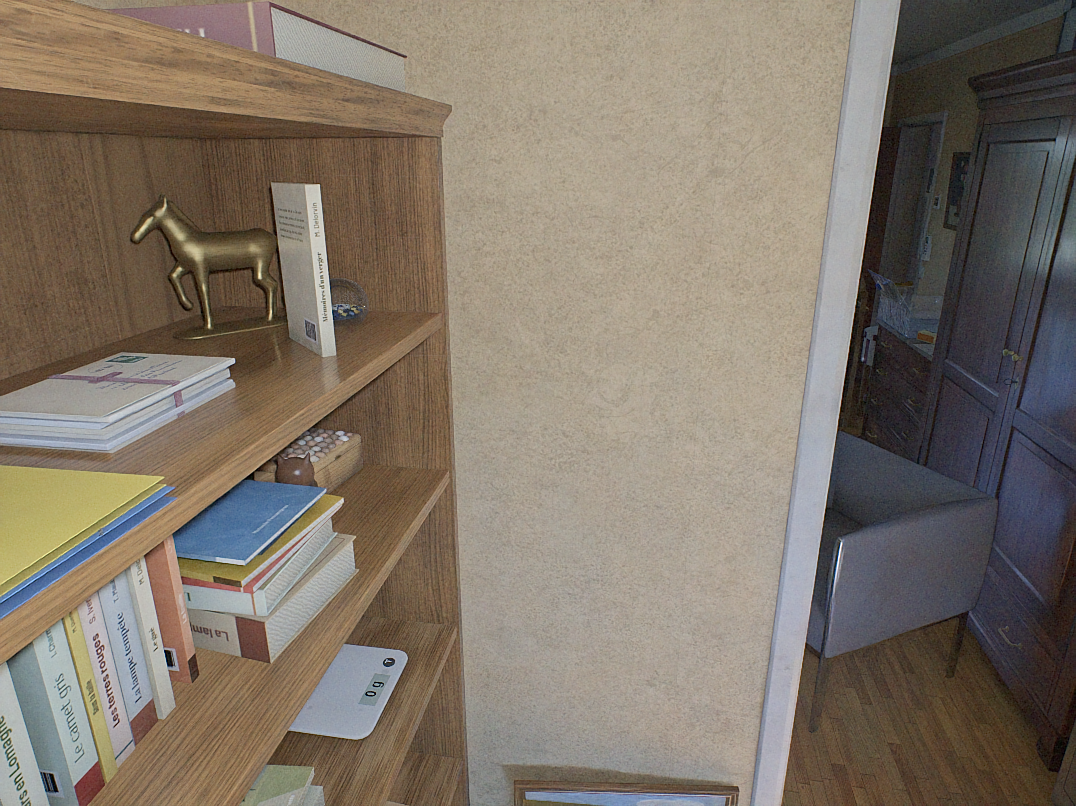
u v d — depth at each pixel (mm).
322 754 886
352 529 872
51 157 716
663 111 1048
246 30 533
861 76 980
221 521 681
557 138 1086
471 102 1090
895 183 5469
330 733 896
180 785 514
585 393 1212
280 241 785
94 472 436
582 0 1019
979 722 2310
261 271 861
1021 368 2382
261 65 471
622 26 1021
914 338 3694
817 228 1064
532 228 1137
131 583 533
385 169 914
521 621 1388
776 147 1038
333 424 1050
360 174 922
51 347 728
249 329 860
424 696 982
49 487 416
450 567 1098
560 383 1214
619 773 1471
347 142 911
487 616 1398
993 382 2583
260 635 631
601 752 1461
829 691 2447
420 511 918
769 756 1378
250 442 519
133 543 396
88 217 767
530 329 1192
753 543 1250
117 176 805
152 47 373
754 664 1330
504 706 1465
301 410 586
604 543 1301
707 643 1333
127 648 534
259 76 477
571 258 1142
